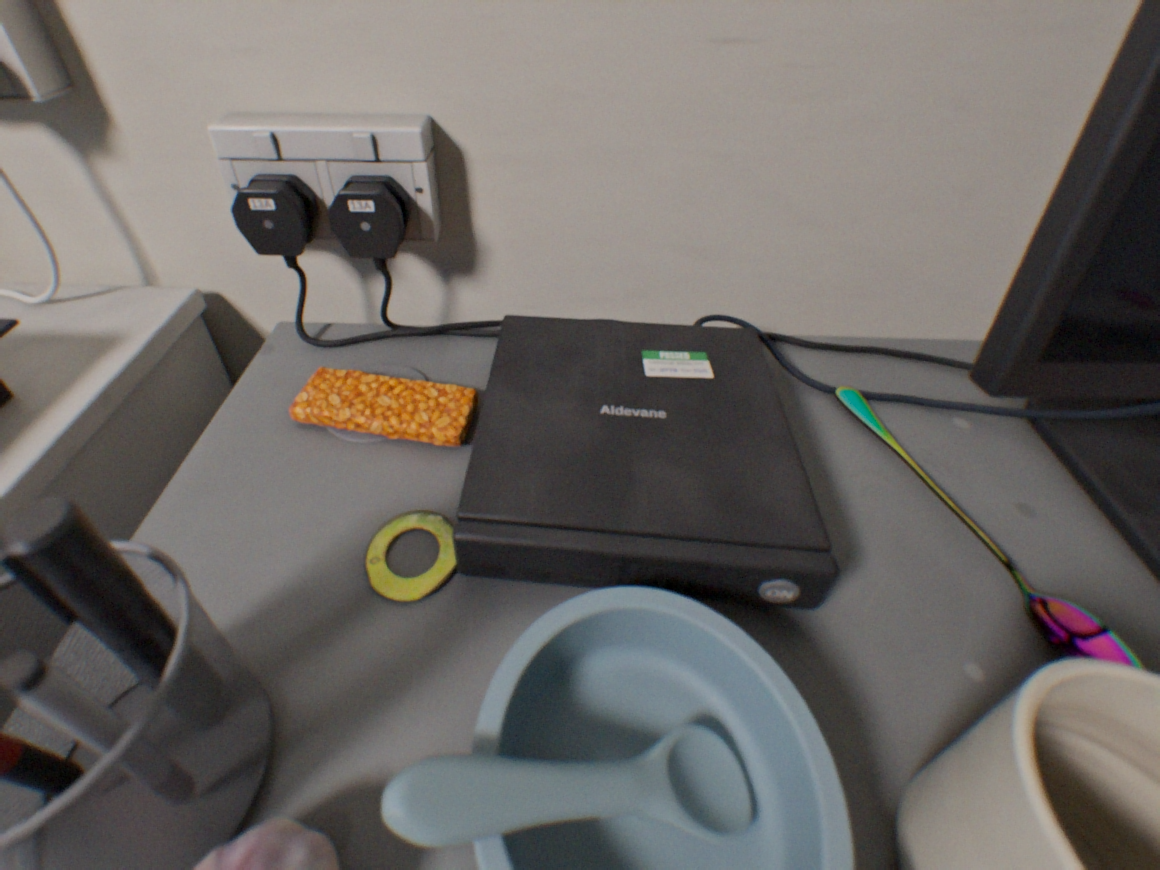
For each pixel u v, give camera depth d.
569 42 0.357
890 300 0.462
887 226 0.422
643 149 0.396
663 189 0.413
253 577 0.290
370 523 0.315
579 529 0.270
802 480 0.289
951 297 0.457
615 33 0.353
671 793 0.198
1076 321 0.199
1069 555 0.297
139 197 0.439
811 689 0.248
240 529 0.313
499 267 0.462
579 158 0.402
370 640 0.265
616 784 0.193
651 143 0.393
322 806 0.217
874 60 0.354
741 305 0.472
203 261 0.473
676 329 0.390
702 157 0.398
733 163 0.399
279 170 0.385
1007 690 0.247
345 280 0.477
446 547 0.299
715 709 0.236
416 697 0.246
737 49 0.354
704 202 0.418
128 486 0.413
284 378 0.411
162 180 0.430
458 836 0.168
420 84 0.377
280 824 0.191
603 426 0.319
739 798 0.209
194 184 0.430
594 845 0.203
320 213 0.404
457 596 0.282
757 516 0.272
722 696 0.236
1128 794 0.186
